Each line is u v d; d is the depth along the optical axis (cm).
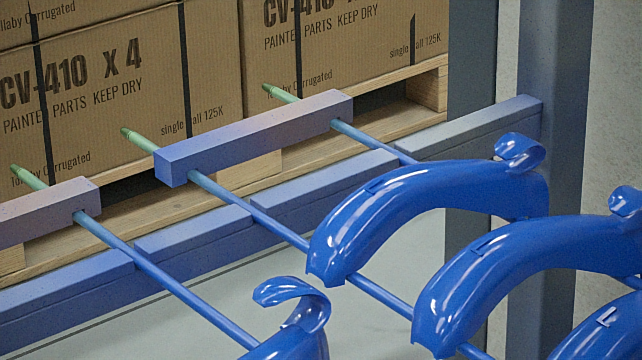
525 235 87.4
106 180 252.8
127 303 94.0
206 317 88.0
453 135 107.4
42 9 233.5
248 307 241.1
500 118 109.8
